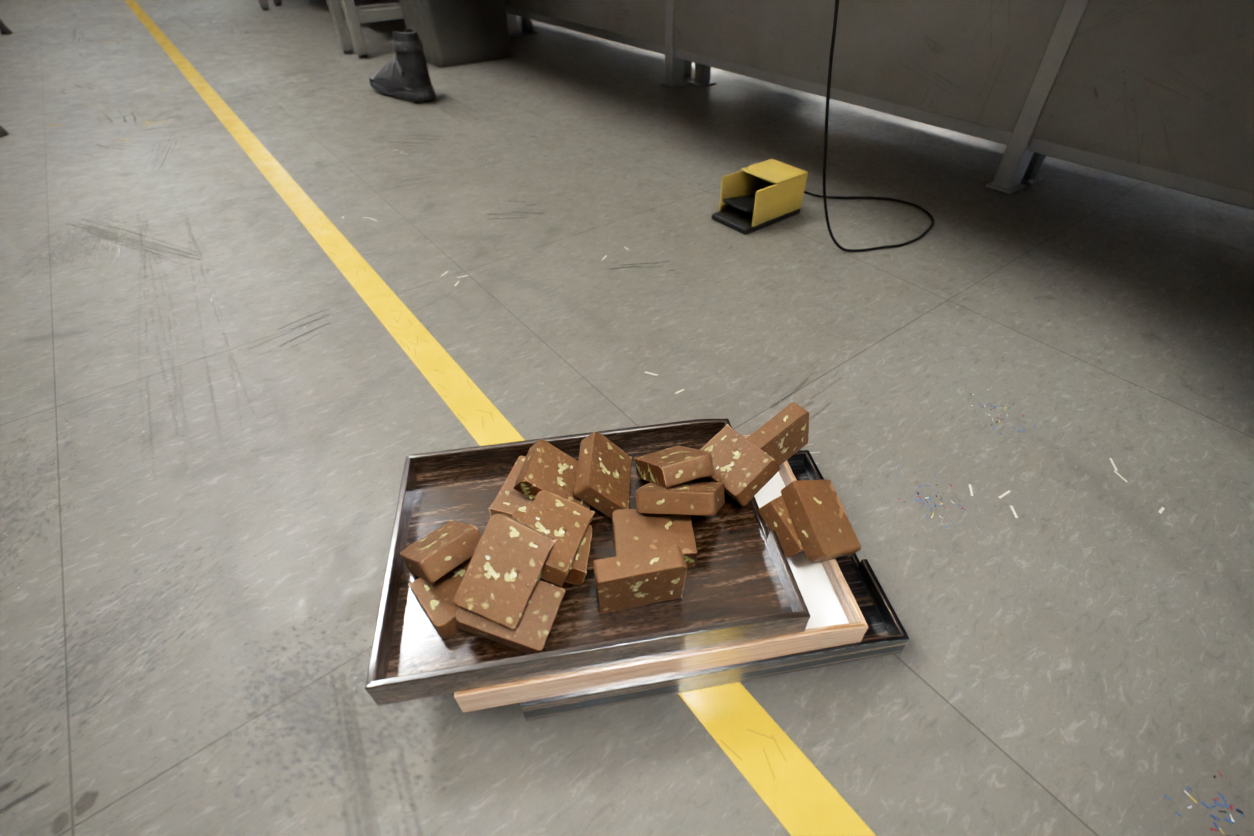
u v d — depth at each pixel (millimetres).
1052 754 474
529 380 835
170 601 579
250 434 755
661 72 2202
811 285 1029
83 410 791
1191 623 557
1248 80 976
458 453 602
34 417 781
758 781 460
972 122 1333
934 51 1334
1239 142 1014
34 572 604
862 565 580
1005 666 527
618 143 1599
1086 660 531
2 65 2336
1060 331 921
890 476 697
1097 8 1086
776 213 1203
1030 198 1309
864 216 1242
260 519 654
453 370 852
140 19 3135
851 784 459
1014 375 839
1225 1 960
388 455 726
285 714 499
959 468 706
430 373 847
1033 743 480
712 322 944
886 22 1390
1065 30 1133
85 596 583
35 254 1129
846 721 493
